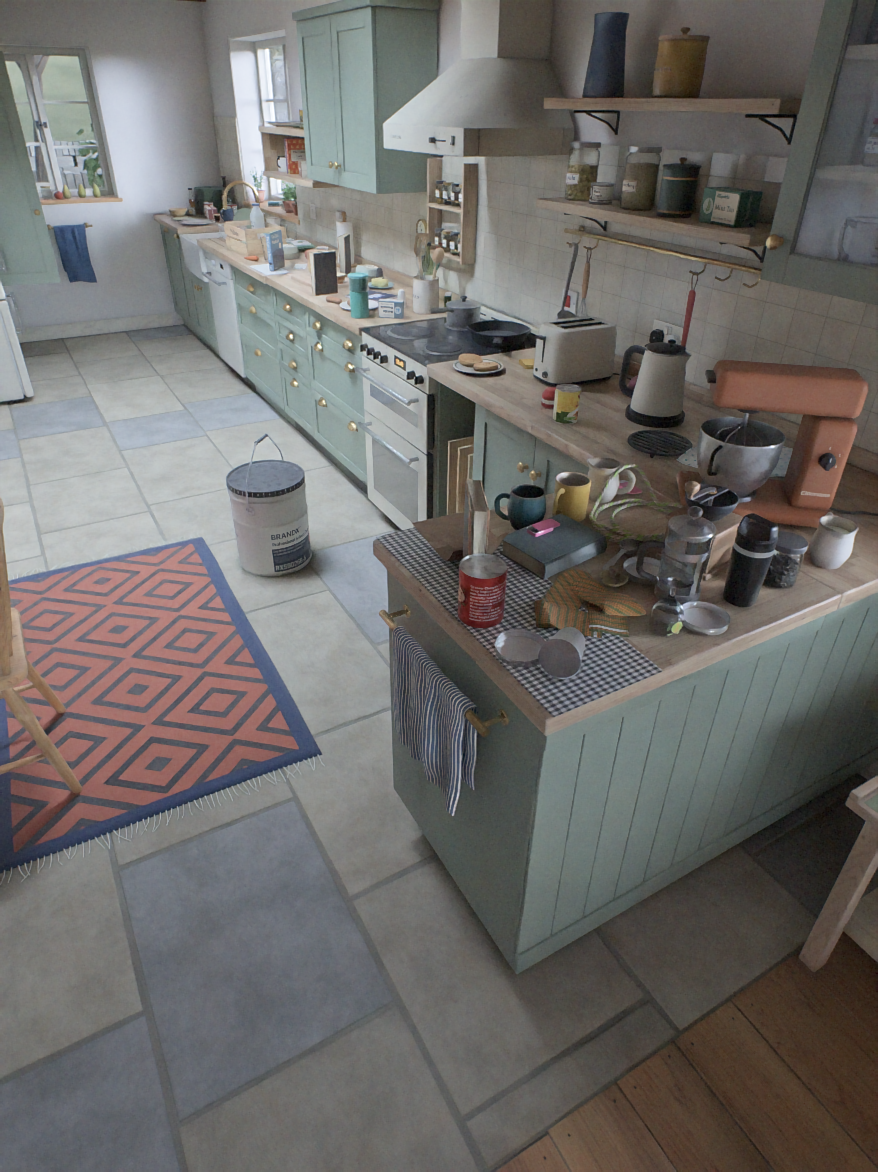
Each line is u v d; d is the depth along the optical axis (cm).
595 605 142.6
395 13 302.5
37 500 375.1
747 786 176.9
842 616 156.6
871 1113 150.6
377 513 367.9
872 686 186.5
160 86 580.4
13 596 301.6
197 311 590.6
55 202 580.6
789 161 163.8
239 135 567.0
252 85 555.2
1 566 185.5
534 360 259.3
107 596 302.5
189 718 243.5
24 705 200.3
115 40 553.4
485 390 250.2
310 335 381.4
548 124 254.7
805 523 168.8
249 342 481.3
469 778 147.0
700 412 234.8
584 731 127.2
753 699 155.6
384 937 181.1
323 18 334.0
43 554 331.5
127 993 169.0
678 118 223.2
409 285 390.8
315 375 391.7
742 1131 148.3
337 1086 153.5
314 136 376.4
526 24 251.3
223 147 603.2
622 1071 156.7
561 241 280.4
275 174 445.5
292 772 225.2
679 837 171.4
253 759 228.7
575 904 160.4
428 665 144.2
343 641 280.2
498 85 249.1
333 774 224.7
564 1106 151.0
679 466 199.3
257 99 561.2
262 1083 153.8
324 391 383.9
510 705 130.7
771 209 203.3
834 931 165.8
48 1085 153.0
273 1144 144.9
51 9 527.7
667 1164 142.9
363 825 209.0
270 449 433.9
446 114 253.0
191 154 612.9
